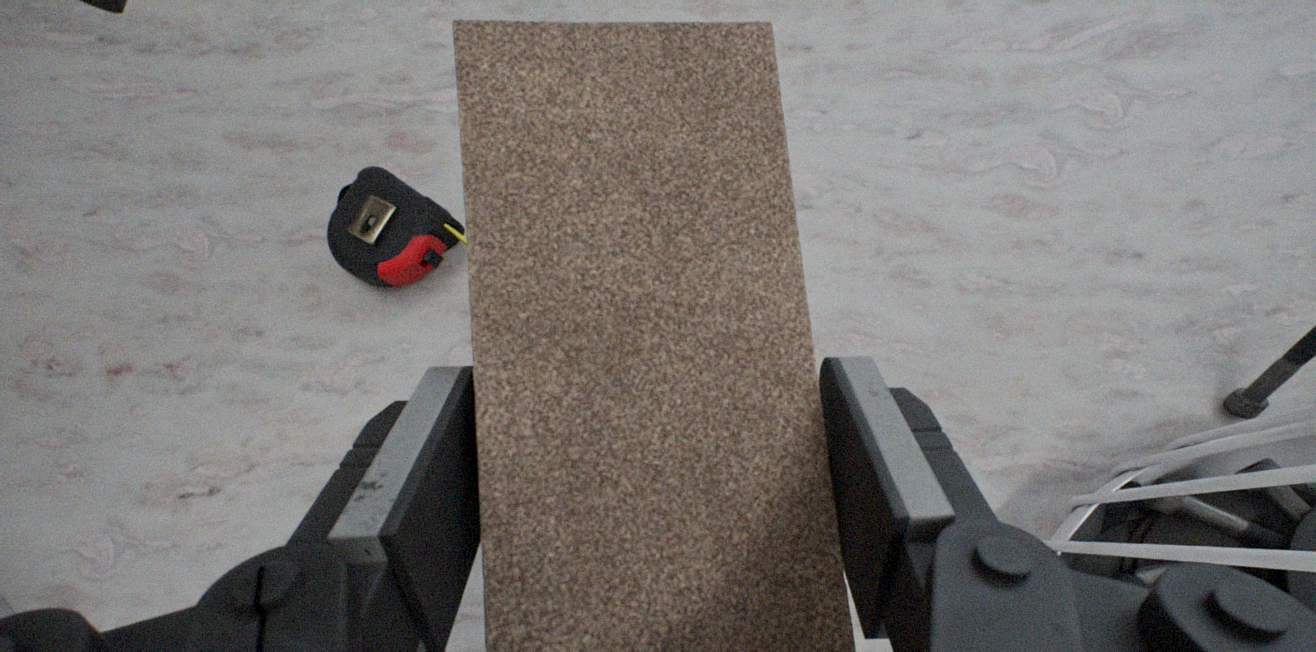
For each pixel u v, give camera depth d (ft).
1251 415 1.155
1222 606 0.183
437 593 0.254
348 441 1.344
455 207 1.407
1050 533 1.190
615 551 0.281
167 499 1.358
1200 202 1.262
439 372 0.301
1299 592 0.932
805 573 0.290
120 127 1.510
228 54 1.517
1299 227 1.238
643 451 0.290
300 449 1.350
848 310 1.291
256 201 1.452
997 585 0.194
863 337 1.280
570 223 0.305
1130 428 1.207
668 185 0.314
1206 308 1.229
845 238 1.316
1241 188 1.259
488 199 0.302
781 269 0.313
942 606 0.188
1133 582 0.983
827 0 1.403
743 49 0.331
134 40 1.542
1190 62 1.307
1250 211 1.251
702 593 0.283
